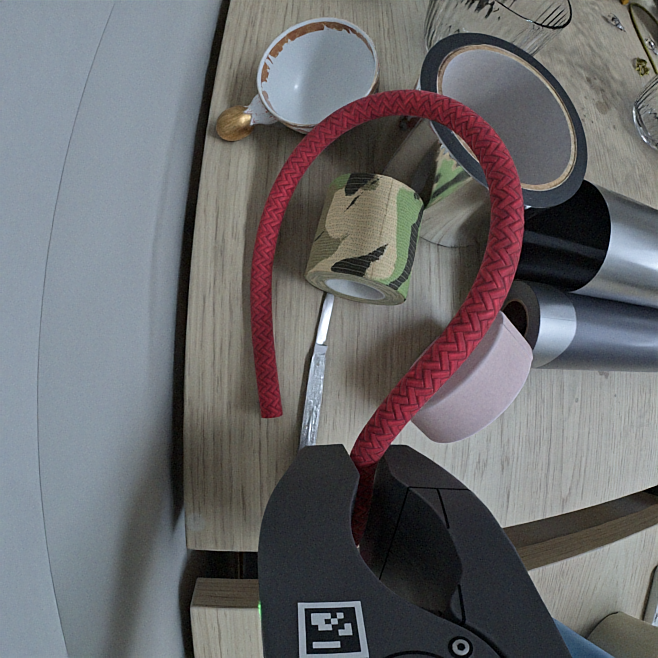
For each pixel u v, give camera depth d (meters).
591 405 0.235
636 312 0.193
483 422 0.152
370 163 0.223
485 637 0.061
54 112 0.054
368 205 0.167
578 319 0.181
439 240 0.217
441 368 0.114
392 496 0.121
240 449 0.198
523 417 0.225
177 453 0.223
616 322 0.186
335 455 0.133
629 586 0.233
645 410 0.245
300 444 0.199
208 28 0.210
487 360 0.149
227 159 0.210
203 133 0.252
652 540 0.239
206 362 0.200
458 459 0.216
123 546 0.117
